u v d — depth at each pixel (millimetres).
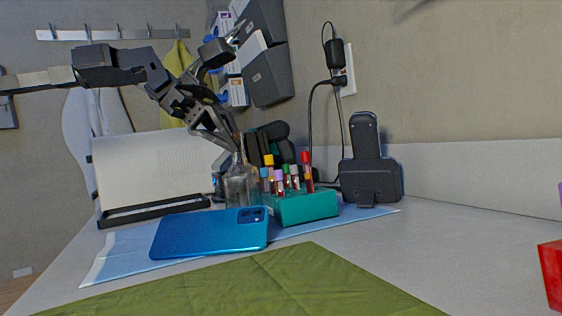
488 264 378
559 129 486
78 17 2120
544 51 489
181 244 534
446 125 648
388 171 659
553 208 485
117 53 624
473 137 601
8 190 2023
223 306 358
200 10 2331
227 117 631
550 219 491
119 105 2096
